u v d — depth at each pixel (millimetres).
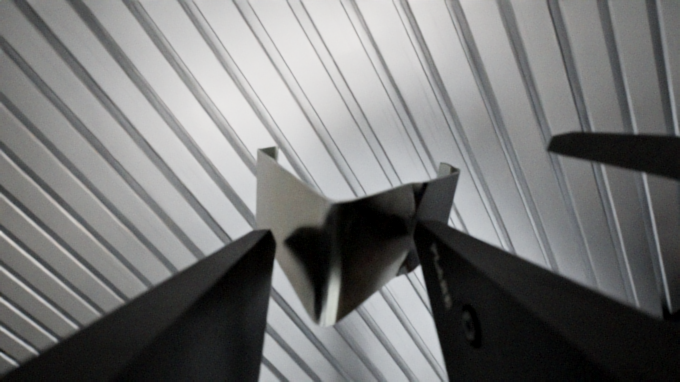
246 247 76
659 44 240
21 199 264
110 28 217
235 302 63
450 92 244
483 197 295
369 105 245
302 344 343
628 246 310
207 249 291
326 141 267
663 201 291
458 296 63
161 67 228
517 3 222
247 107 242
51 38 224
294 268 92
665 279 329
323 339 341
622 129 262
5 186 259
